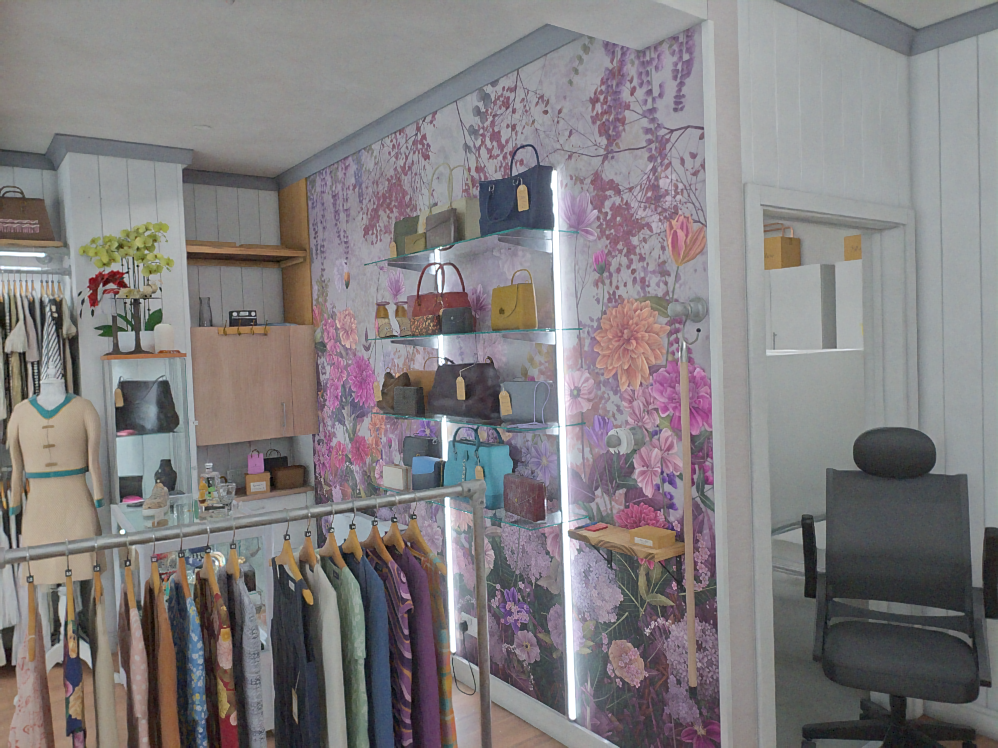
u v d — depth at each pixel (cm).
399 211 386.4
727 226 235.4
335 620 181.1
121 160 414.2
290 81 328.8
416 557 215.2
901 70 302.1
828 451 379.5
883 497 297.0
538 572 309.7
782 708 322.9
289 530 486.8
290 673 197.8
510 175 293.4
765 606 245.6
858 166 282.6
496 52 304.4
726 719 236.5
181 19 264.2
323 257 464.9
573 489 289.6
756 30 243.8
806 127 261.5
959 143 292.7
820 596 294.0
